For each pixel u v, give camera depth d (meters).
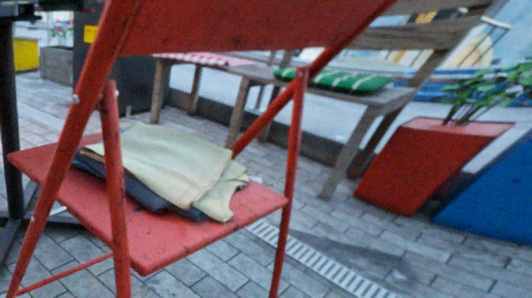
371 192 1.325
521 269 0.995
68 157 0.353
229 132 1.647
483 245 1.095
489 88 1.053
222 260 1.071
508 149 1.101
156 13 0.224
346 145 1.211
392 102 1.131
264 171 1.576
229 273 1.024
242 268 1.039
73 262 1.083
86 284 1.008
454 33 1.129
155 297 0.960
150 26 0.234
